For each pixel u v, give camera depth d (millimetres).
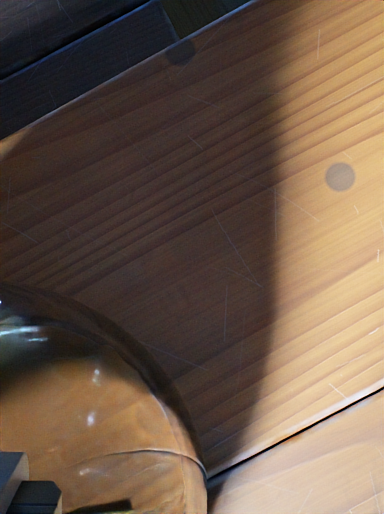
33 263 409
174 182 405
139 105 410
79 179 410
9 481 153
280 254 395
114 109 412
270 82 404
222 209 400
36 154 414
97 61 732
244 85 405
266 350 391
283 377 389
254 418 389
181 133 407
